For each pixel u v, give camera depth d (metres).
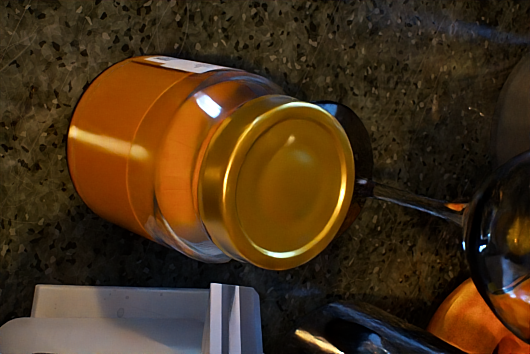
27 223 0.404
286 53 0.467
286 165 0.348
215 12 0.440
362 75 0.498
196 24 0.435
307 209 0.358
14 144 0.395
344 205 0.366
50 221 0.410
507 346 0.577
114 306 0.430
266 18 0.457
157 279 0.447
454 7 0.528
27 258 0.407
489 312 0.536
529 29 0.568
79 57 0.405
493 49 0.553
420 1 0.513
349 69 0.492
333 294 0.513
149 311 0.442
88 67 0.408
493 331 0.536
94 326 0.411
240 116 0.342
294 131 0.348
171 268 0.450
